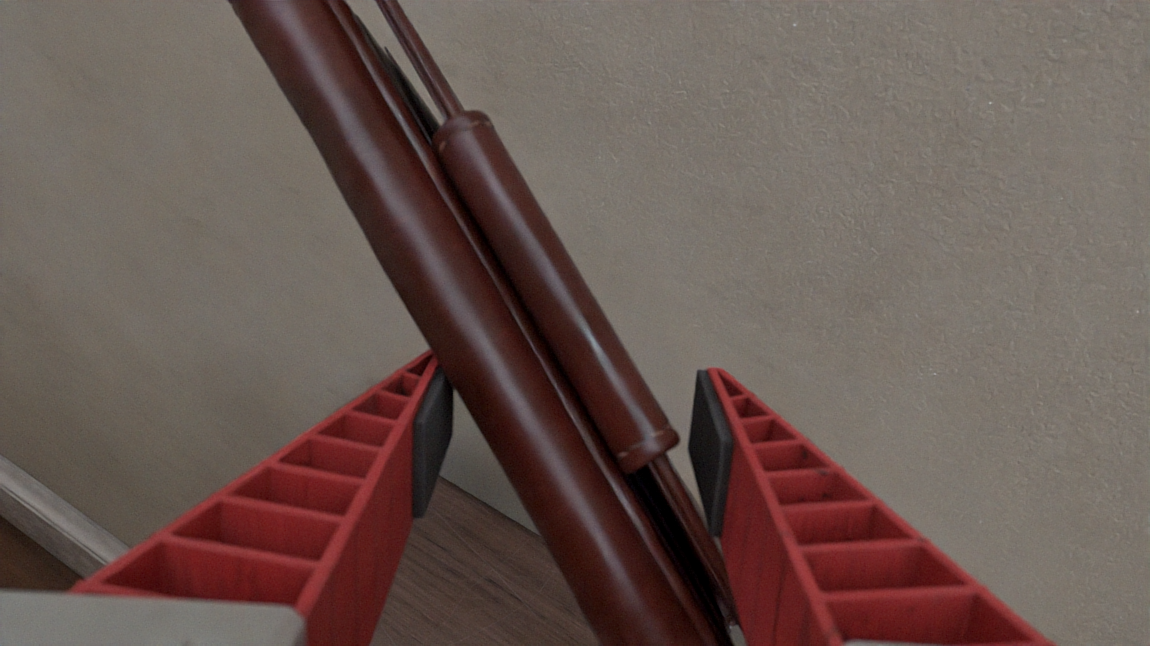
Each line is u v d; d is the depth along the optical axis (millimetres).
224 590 92
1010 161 217
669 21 245
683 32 244
